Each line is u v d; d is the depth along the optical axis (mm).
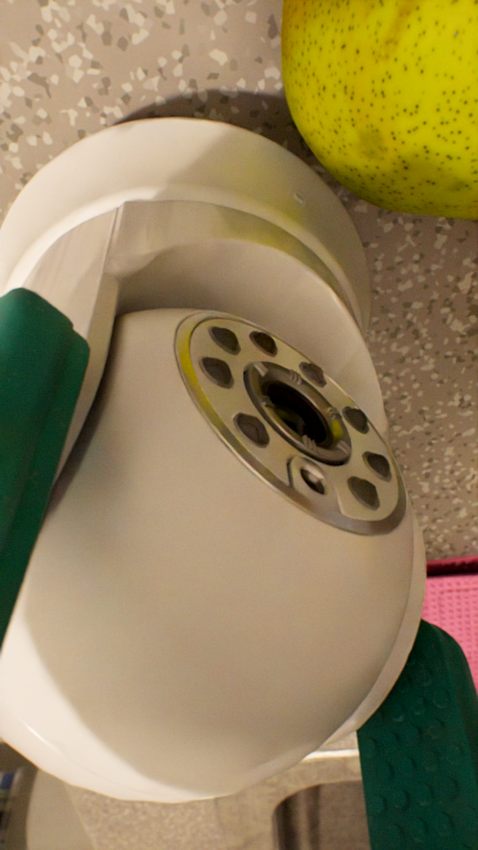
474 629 346
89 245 129
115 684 86
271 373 112
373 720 124
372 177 135
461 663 125
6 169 194
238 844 522
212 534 85
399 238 213
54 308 82
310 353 145
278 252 133
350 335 141
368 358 141
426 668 124
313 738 100
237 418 96
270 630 87
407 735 119
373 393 142
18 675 90
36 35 175
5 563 59
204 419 90
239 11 173
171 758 91
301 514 90
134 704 87
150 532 85
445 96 117
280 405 109
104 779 96
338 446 107
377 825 115
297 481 93
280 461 94
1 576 58
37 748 96
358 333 141
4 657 91
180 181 143
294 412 110
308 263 138
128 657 85
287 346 125
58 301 114
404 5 114
